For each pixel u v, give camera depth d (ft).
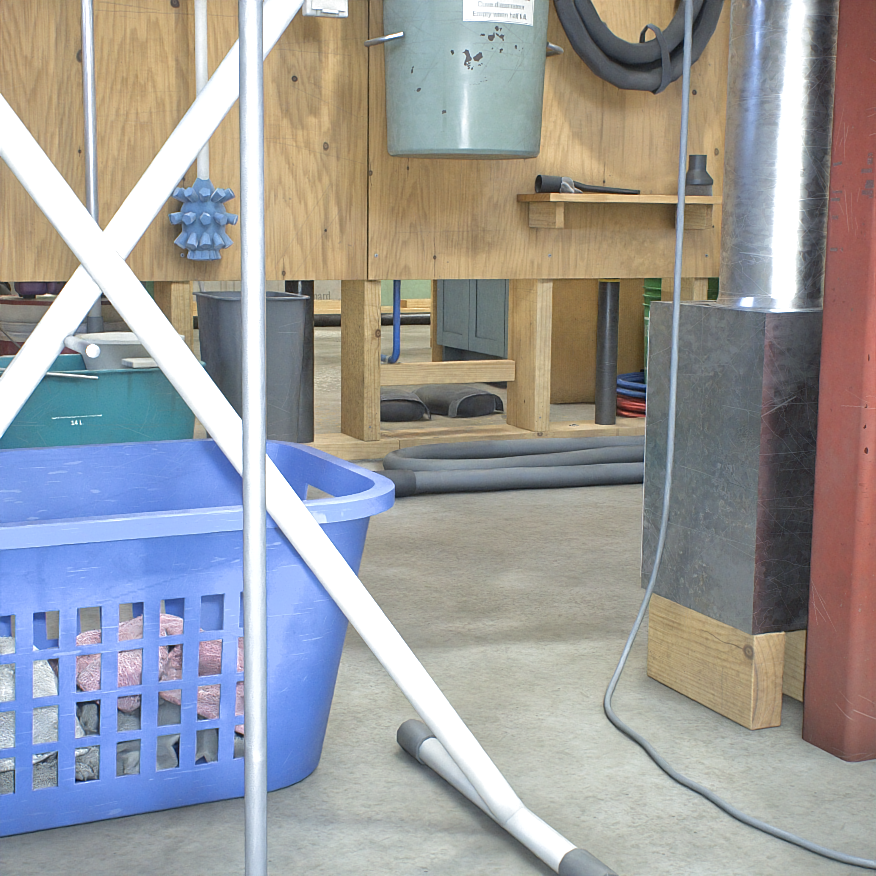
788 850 3.967
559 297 13.350
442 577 6.920
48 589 3.841
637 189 10.754
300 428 10.070
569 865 3.673
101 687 3.982
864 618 4.555
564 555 7.405
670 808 4.236
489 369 10.878
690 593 5.143
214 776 4.209
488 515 8.382
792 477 4.811
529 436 10.727
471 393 12.605
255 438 1.005
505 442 10.319
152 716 4.072
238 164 9.512
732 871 3.834
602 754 4.655
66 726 3.971
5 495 4.865
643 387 12.440
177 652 4.510
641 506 8.701
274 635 4.162
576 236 10.600
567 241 10.576
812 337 4.767
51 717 4.197
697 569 5.096
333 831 4.049
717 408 4.941
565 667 5.552
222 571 4.038
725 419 4.903
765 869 3.849
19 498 4.884
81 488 4.970
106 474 5.006
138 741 4.262
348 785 4.376
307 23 9.572
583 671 5.506
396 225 10.018
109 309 10.101
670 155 10.829
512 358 11.001
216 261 9.539
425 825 4.096
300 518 3.606
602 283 11.035
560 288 13.342
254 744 1.036
